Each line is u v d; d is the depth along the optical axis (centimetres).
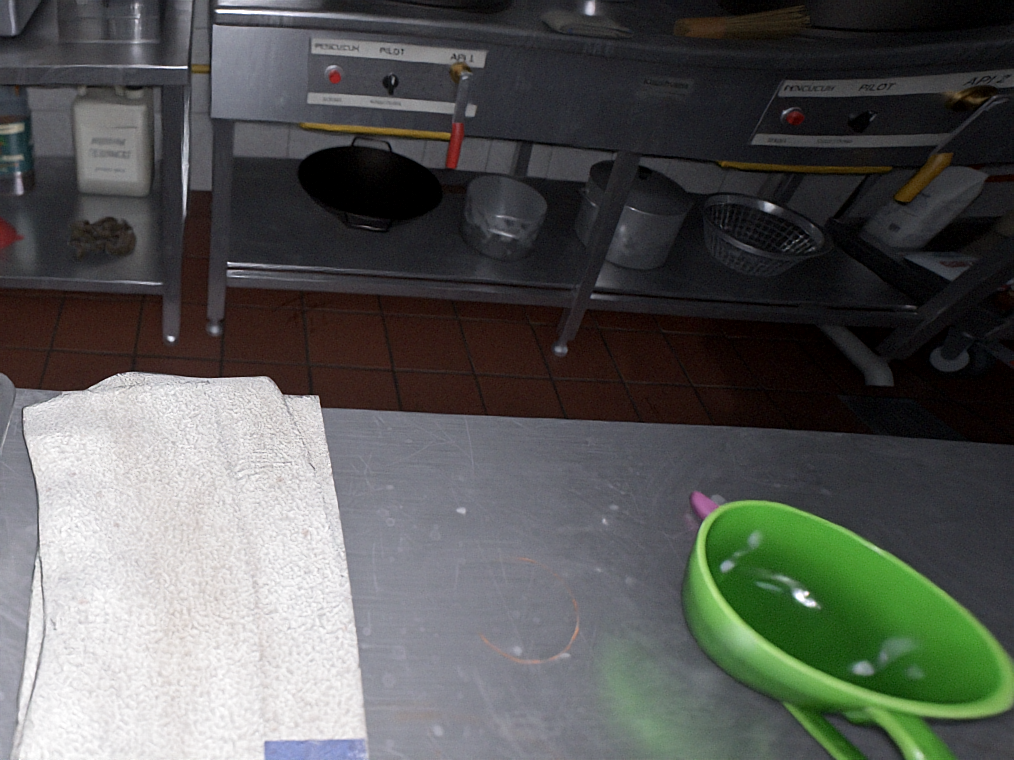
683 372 160.3
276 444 47.1
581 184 193.5
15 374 180.8
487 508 42.4
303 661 36.3
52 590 40.2
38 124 231.0
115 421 48.7
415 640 36.9
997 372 151.3
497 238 166.0
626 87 123.7
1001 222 165.6
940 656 28.6
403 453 46.4
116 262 179.4
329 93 138.8
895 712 26.2
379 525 42.6
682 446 43.6
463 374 168.3
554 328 176.8
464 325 180.5
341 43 132.1
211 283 175.6
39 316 196.0
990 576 35.2
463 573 39.4
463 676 34.9
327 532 42.0
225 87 142.7
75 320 193.7
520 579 38.5
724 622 29.6
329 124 147.7
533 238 165.1
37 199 203.3
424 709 34.0
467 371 168.6
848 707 27.3
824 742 28.3
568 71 125.0
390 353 175.8
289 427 48.1
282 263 174.2
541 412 156.8
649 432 44.9
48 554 42.3
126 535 42.7
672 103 123.2
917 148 119.1
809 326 167.7
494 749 31.8
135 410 49.6
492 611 37.4
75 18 163.0
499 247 167.0
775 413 147.3
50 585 40.6
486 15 123.1
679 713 31.3
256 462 46.1
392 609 38.5
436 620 37.6
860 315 145.5
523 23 120.2
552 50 118.8
